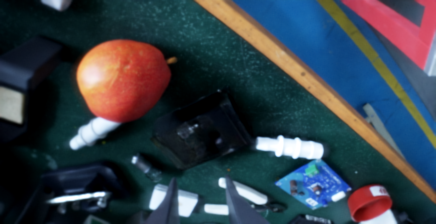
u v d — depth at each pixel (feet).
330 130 1.116
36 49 0.589
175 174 1.134
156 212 0.482
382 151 1.275
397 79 4.239
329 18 3.385
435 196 1.758
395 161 1.353
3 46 0.631
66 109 0.818
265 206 1.371
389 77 4.184
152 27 0.714
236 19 0.753
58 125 0.852
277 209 1.379
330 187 1.338
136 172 1.087
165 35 0.740
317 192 1.286
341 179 1.309
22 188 1.032
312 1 3.199
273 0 3.116
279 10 3.213
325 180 1.289
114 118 0.630
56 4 0.542
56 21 0.624
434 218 2.051
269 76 0.900
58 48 0.645
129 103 0.618
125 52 0.592
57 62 0.658
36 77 0.558
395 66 4.060
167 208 0.499
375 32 3.603
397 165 1.382
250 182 1.251
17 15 0.589
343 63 3.881
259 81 0.906
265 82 0.913
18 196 1.064
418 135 5.303
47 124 0.838
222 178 1.194
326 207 1.525
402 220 1.576
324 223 1.589
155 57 0.668
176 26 0.729
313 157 1.097
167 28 0.727
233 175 1.199
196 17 0.725
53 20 0.620
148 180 1.132
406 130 5.122
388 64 4.015
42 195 1.079
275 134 1.078
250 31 0.785
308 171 1.186
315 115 1.048
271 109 0.993
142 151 1.016
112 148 0.977
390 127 4.974
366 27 3.545
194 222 1.412
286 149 1.043
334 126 1.105
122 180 1.079
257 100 0.956
